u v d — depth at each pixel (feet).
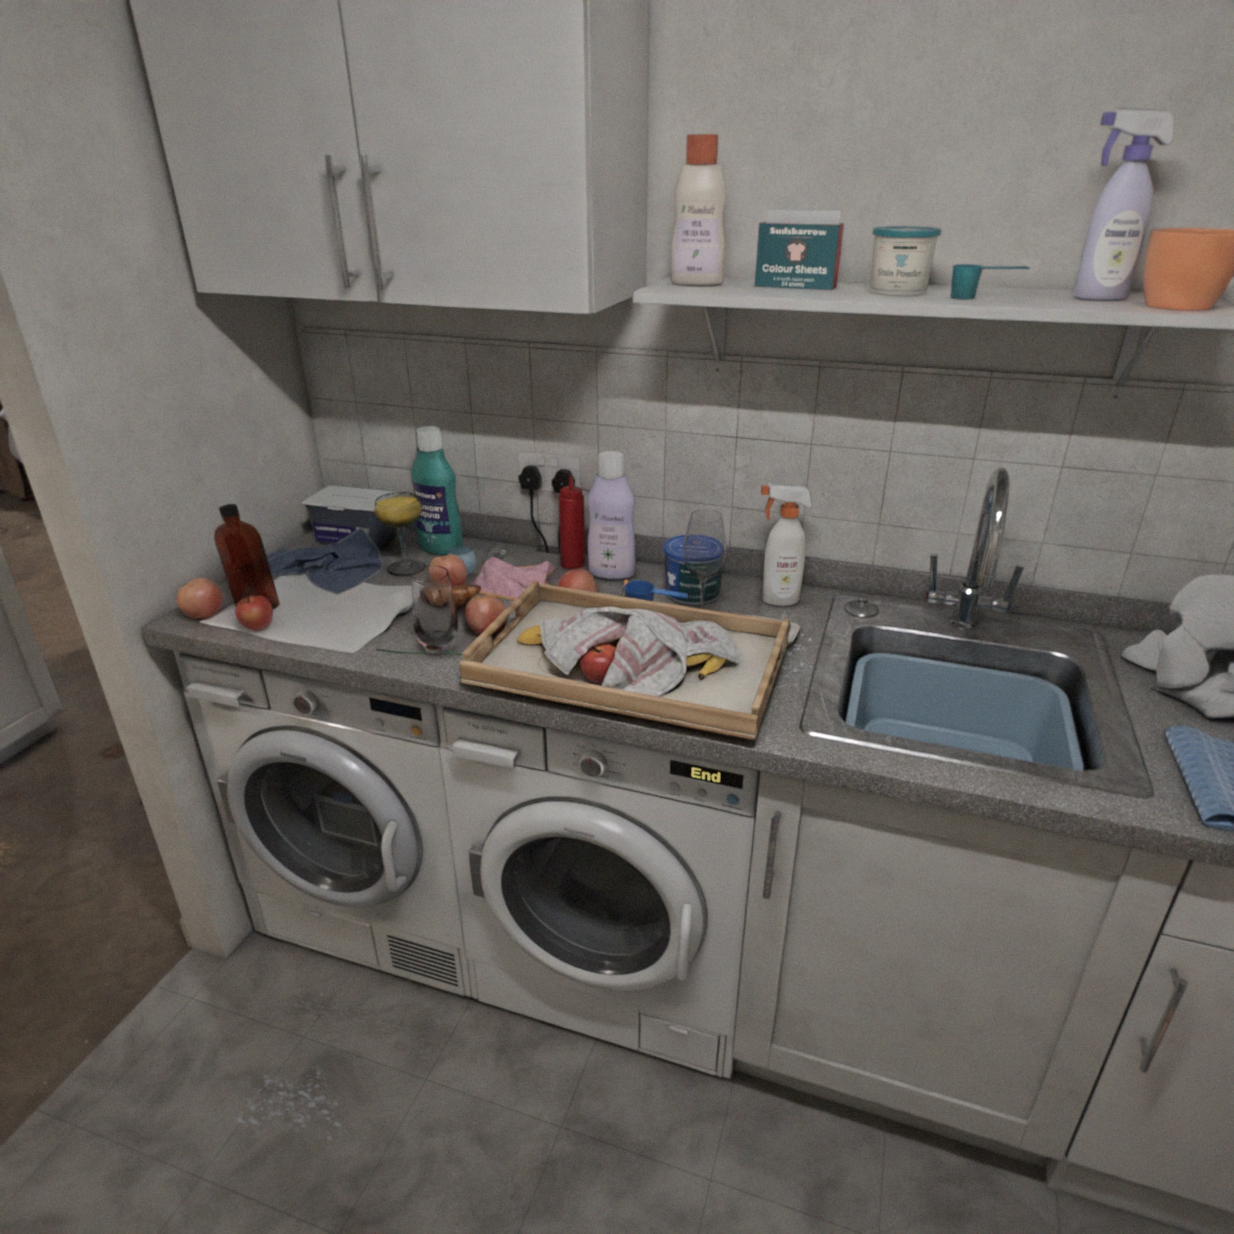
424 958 6.283
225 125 4.739
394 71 4.313
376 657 5.045
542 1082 5.806
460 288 4.721
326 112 4.521
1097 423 4.893
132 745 5.818
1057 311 4.043
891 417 5.244
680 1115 5.605
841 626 5.352
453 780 5.300
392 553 6.383
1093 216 4.154
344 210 4.736
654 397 5.680
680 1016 5.619
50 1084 5.818
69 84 4.496
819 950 4.876
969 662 5.257
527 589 5.305
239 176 4.850
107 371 4.948
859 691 4.978
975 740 5.275
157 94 4.788
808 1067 5.325
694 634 4.875
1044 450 5.048
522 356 5.855
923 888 4.434
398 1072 5.874
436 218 4.586
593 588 5.484
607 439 5.929
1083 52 4.200
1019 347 4.866
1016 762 4.142
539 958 5.576
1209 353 4.589
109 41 4.669
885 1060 5.108
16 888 7.376
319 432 6.733
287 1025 6.196
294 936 6.721
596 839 4.902
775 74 4.654
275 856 6.081
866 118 4.609
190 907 6.543
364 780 5.405
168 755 5.829
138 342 5.113
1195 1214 4.934
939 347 5.000
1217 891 3.884
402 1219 5.067
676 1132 5.508
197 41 4.576
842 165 4.744
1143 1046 4.351
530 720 4.649
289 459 6.520
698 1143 5.447
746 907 4.983
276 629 5.347
